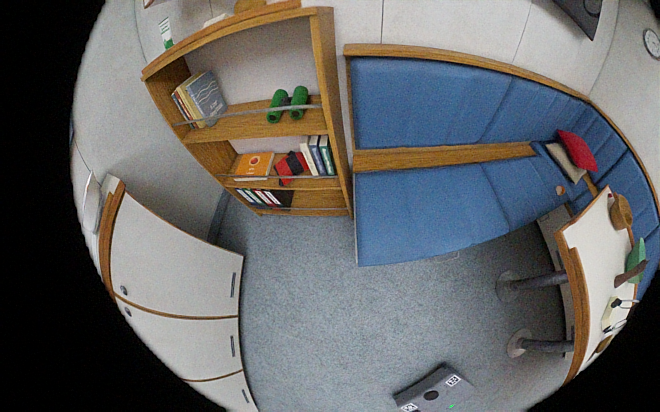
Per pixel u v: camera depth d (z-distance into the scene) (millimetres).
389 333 510
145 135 309
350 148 843
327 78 362
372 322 557
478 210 593
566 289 376
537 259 697
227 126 445
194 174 663
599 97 539
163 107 279
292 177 612
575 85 599
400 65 472
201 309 213
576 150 616
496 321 470
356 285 707
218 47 369
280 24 383
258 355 269
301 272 724
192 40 185
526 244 801
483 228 534
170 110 315
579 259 155
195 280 274
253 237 818
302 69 508
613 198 253
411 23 442
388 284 718
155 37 202
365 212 589
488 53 516
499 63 496
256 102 553
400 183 688
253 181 659
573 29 346
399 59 473
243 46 399
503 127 717
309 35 428
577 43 393
